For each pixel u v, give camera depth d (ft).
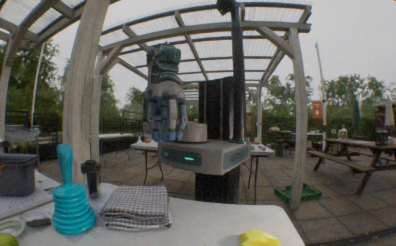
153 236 0.960
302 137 4.515
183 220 1.211
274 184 7.453
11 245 0.370
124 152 16.179
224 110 2.289
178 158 1.546
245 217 1.238
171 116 1.255
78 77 1.719
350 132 19.295
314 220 3.762
